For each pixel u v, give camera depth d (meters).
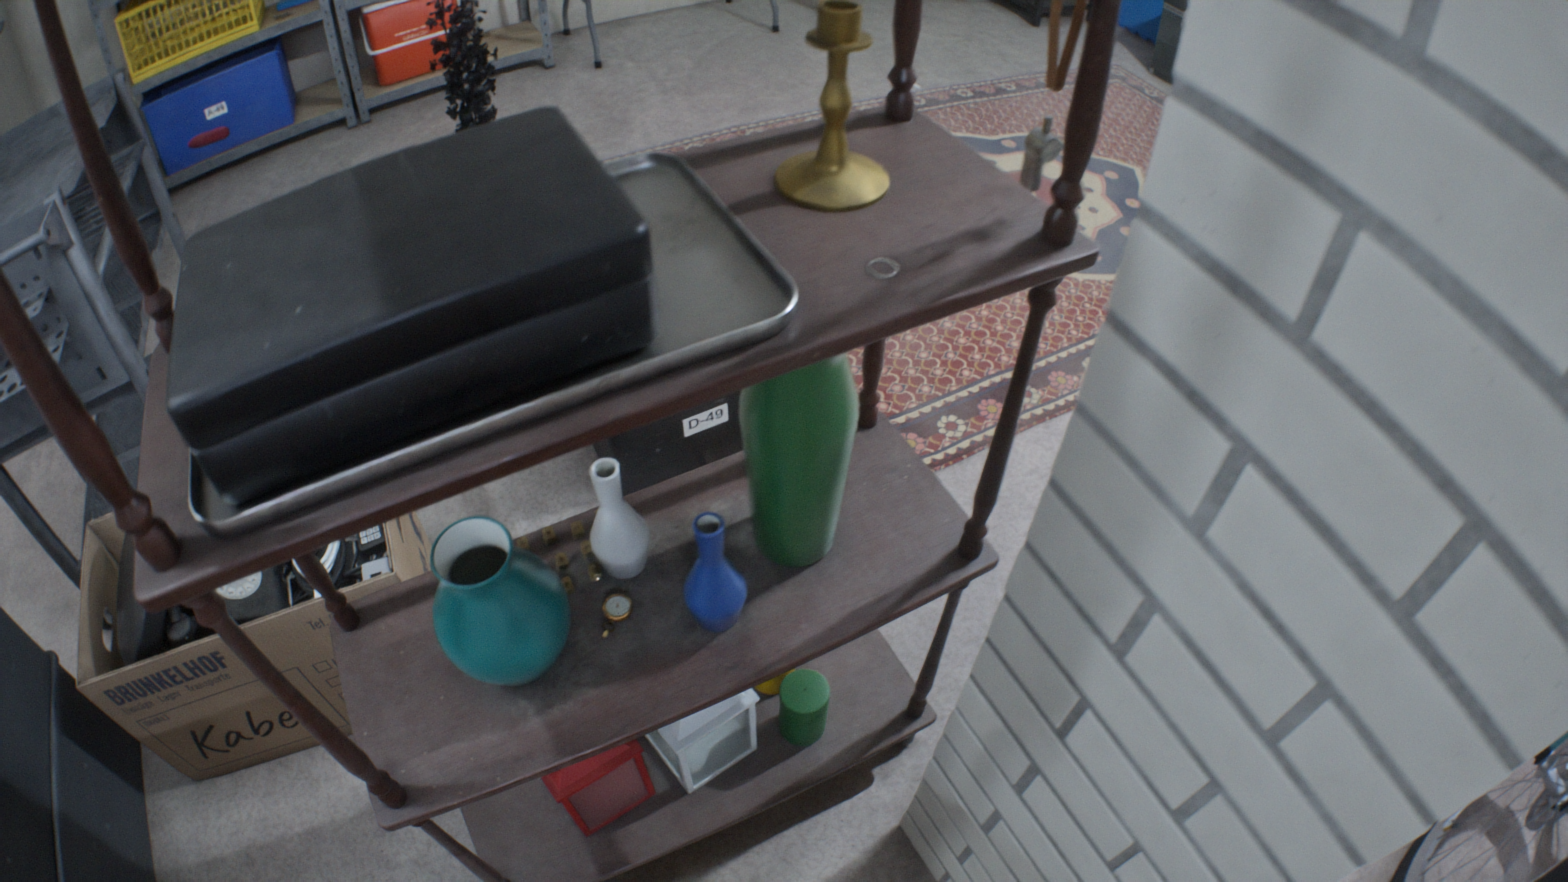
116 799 0.994
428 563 1.380
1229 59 0.325
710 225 0.597
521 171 0.489
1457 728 0.297
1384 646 0.339
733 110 2.750
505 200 0.466
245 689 1.053
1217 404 0.413
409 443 0.452
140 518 0.357
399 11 2.620
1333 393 0.337
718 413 1.582
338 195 0.480
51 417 0.291
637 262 0.456
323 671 1.109
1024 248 0.591
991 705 0.786
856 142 0.693
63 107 1.174
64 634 1.300
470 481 0.446
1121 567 0.539
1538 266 0.216
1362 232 0.294
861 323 0.528
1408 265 0.278
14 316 0.256
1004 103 2.851
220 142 2.518
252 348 0.379
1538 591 0.247
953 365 1.882
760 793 1.115
